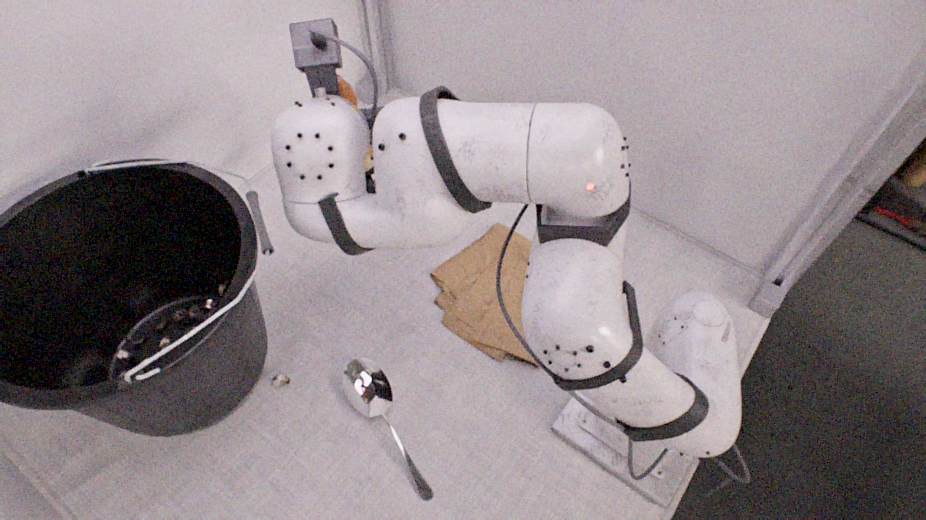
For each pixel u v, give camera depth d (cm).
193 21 83.4
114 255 81.3
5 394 56.2
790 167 81.2
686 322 58.2
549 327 43.4
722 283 96.0
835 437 171.8
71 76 73.5
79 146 78.9
